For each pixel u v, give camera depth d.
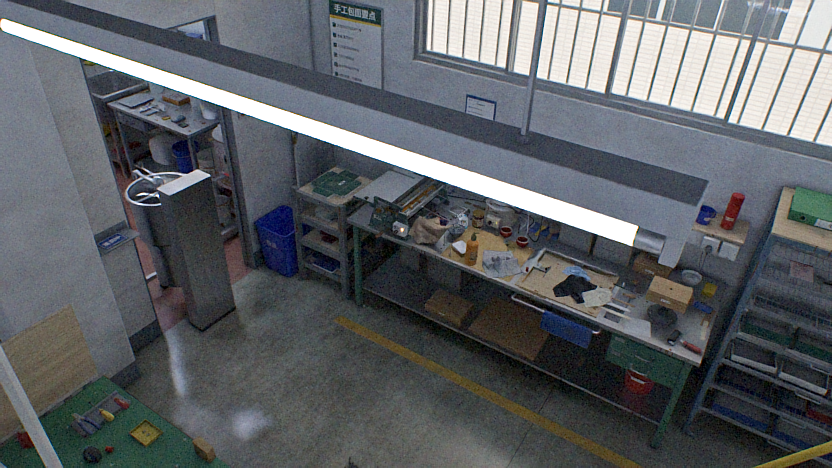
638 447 3.688
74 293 3.402
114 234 3.721
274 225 5.018
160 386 3.981
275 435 3.691
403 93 4.446
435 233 3.950
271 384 4.019
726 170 3.425
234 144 4.367
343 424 3.770
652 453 3.655
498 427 3.782
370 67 4.494
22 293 3.139
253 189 4.693
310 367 4.152
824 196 3.096
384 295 4.526
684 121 3.460
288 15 4.397
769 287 3.318
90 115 3.359
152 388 3.965
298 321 4.525
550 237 4.053
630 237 0.574
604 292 3.576
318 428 3.741
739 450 3.689
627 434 3.764
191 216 3.938
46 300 3.269
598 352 4.096
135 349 4.207
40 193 3.045
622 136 3.671
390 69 4.409
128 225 3.816
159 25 3.538
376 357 4.245
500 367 4.197
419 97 4.382
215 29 3.898
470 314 4.377
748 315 3.332
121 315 4.005
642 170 0.560
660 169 0.562
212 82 0.791
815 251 2.839
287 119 0.768
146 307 4.166
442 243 4.015
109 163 3.558
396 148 0.695
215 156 5.726
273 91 0.734
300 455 3.580
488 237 4.086
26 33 1.035
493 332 4.195
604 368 3.977
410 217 4.253
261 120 4.517
